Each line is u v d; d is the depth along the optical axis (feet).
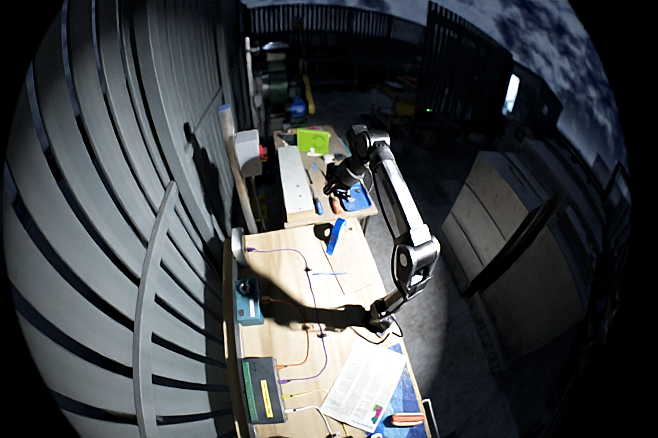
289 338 2.146
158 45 1.202
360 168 1.883
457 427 2.301
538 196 3.006
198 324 2.281
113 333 0.756
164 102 1.556
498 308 3.485
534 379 2.102
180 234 2.359
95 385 0.333
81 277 0.598
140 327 1.041
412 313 4.724
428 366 3.710
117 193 1.151
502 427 1.580
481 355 3.532
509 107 17.905
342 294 2.529
